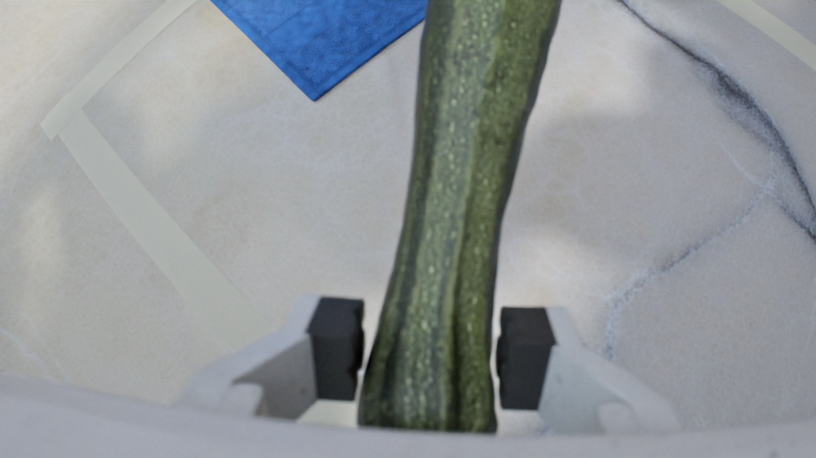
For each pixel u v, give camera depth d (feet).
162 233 1.107
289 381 0.288
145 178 1.163
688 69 1.142
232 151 1.164
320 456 0.173
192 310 1.038
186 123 1.207
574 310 0.972
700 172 1.047
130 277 1.077
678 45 1.170
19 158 1.238
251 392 0.238
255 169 1.141
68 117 1.263
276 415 0.284
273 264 1.058
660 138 1.083
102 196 1.159
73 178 1.189
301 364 0.295
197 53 1.286
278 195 1.113
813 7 1.195
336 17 1.262
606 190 1.052
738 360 0.900
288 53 1.234
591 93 1.137
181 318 1.034
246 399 0.233
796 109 1.082
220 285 1.051
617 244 1.009
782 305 0.926
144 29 1.346
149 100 1.247
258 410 0.233
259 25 1.280
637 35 1.188
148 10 1.377
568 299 0.981
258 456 0.171
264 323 1.015
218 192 1.130
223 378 0.247
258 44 1.256
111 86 1.283
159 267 1.078
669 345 0.929
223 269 1.064
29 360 1.025
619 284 0.981
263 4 1.307
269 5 1.303
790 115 1.077
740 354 0.904
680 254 0.989
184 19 1.341
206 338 1.014
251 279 1.051
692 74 1.137
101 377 1.000
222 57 1.271
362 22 1.248
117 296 1.063
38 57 1.377
